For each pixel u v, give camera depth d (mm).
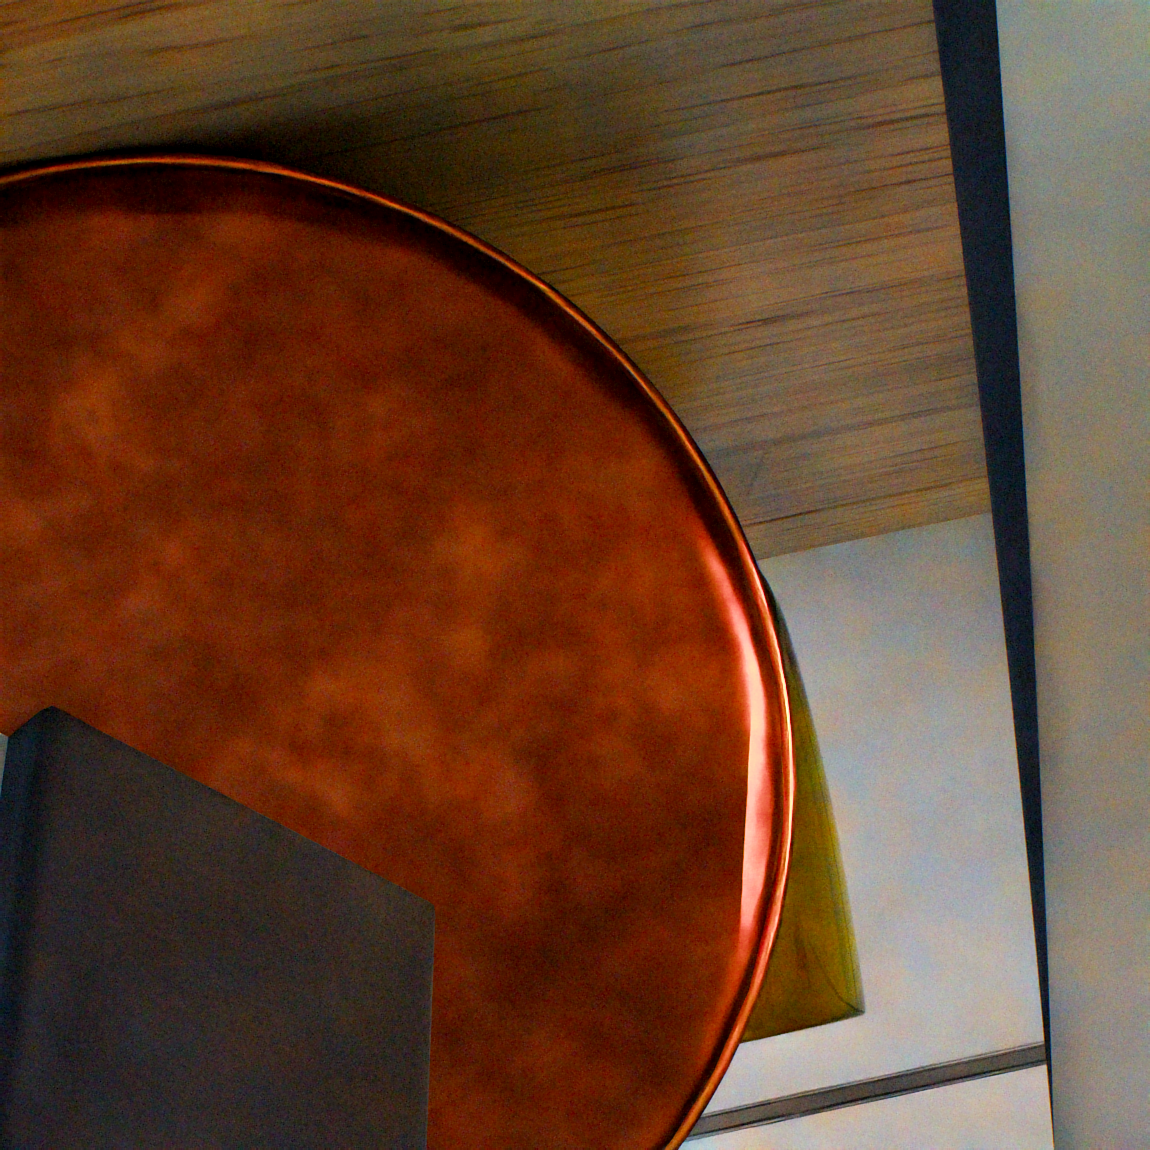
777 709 264
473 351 252
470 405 253
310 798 260
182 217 247
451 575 256
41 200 246
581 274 324
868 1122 565
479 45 242
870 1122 565
